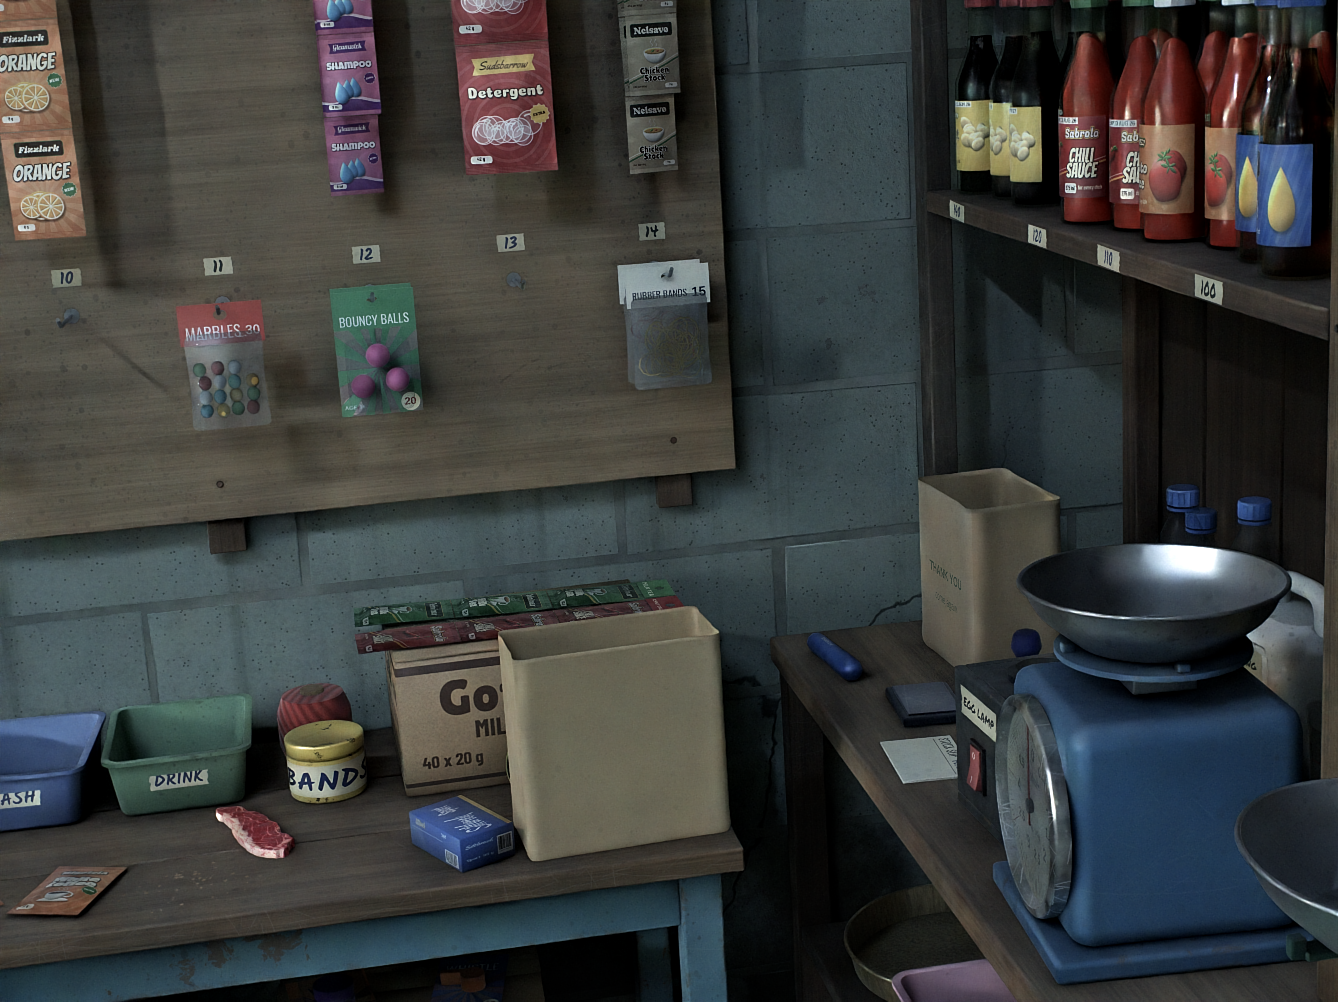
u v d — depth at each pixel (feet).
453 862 6.306
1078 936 4.985
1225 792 4.911
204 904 6.177
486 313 7.276
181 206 7.005
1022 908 5.258
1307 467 6.567
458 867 6.286
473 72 6.831
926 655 7.404
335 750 6.851
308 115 7.008
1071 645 5.061
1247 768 4.902
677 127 7.239
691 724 6.352
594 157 7.213
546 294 7.298
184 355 7.125
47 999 6.155
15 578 7.313
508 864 6.324
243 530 7.341
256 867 6.418
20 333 7.011
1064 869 4.918
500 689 6.879
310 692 7.218
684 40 7.171
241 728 7.383
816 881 7.861
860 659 7.404
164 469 7.207
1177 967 4.975
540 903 6.364
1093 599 5.293
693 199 7.310
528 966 7.246
